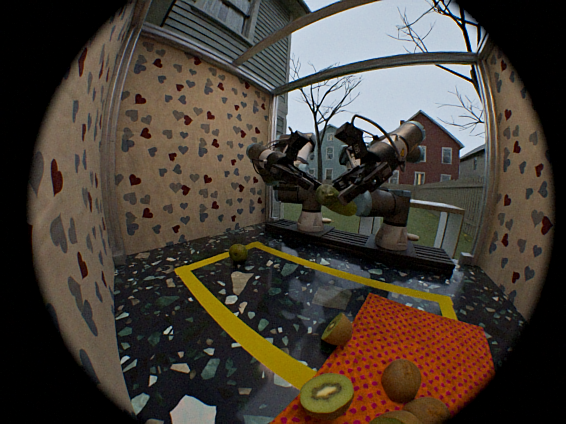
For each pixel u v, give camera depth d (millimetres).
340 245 564
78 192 128
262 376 142
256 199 876
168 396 87
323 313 266
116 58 201
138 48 260
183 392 98
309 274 407
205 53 432
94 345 66
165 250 462
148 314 199
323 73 617
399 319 225
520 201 191
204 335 193
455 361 111
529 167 153
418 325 200
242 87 660
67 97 60
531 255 134
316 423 83
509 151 225
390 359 151
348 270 426
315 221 660
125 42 203
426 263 384
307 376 145
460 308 210
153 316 199
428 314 219
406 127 280
